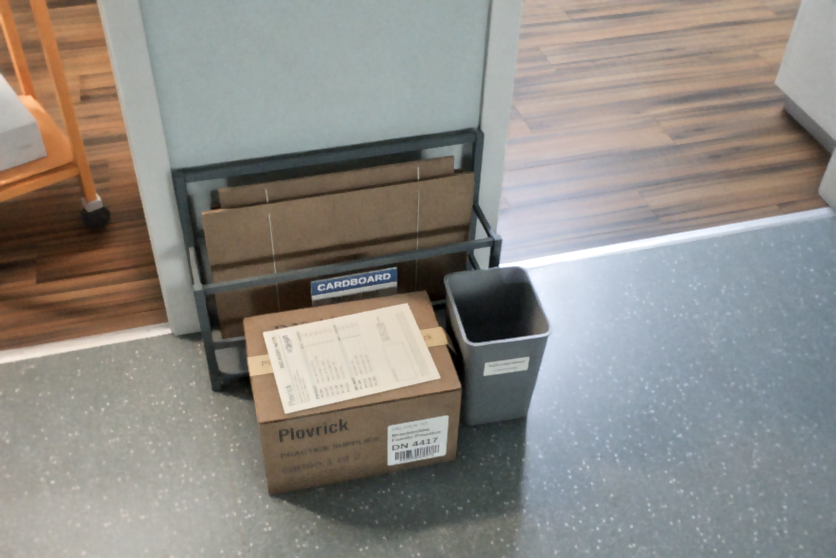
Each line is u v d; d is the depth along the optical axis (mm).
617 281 2289
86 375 2018
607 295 2251
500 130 1973
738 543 1759
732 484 1857
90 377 2014
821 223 2482
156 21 1615
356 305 1876
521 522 1779
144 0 1584
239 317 2001
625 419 1971
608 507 1809
